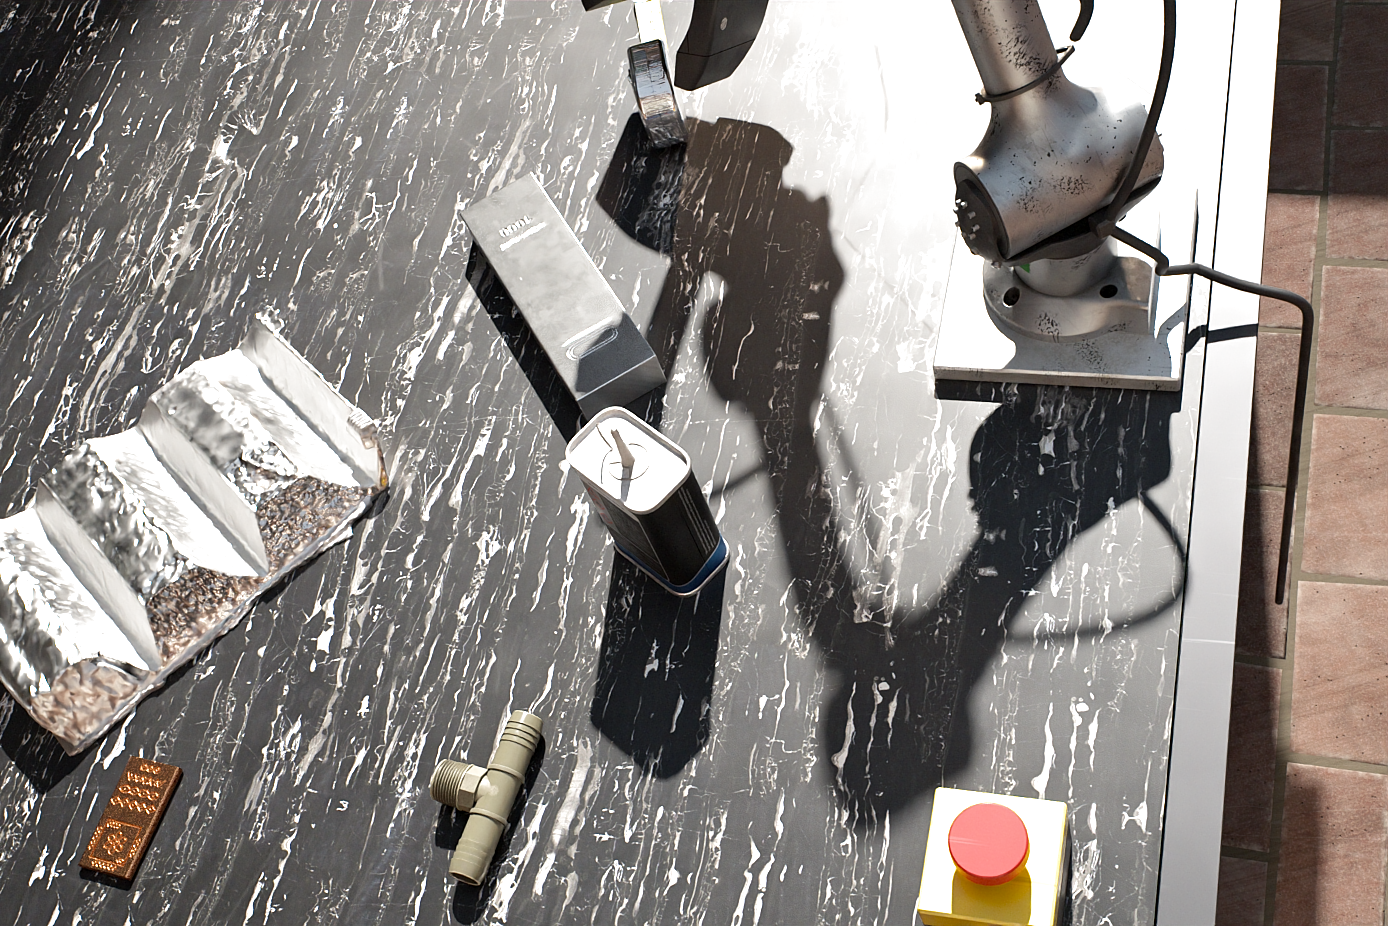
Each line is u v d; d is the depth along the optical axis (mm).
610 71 1335
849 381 1135
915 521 1069
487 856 998
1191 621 998
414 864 1023
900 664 1021
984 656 1012
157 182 1383
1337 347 1937
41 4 1539
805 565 1070
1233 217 1139
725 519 1100
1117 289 1078
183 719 1112
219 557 1148
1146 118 1008
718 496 1110
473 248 1270
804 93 1278
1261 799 1691
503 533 1132
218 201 1356
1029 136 1001
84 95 1460
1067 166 1002
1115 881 927
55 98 1466
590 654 1071
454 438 1182
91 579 1176
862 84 1270
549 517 1131
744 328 1176
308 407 1209
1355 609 1772
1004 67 989
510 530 1132
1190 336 1095
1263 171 1153
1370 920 1610
